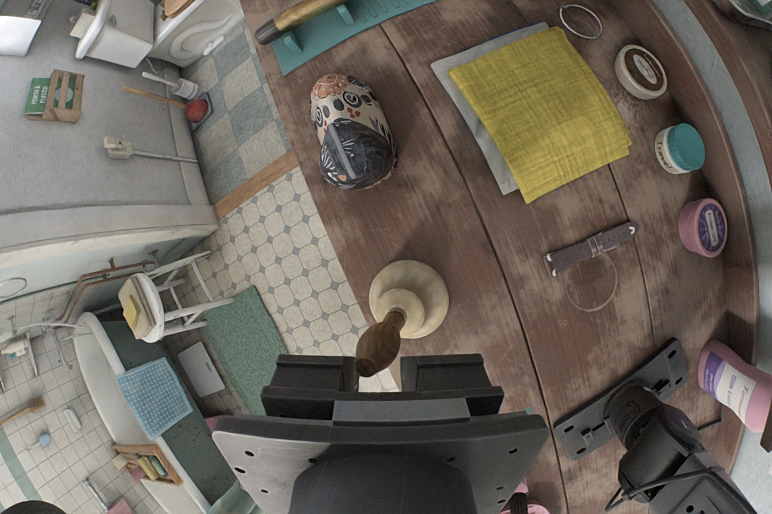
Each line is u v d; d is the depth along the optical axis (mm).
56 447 718
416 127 278
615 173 246
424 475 72
